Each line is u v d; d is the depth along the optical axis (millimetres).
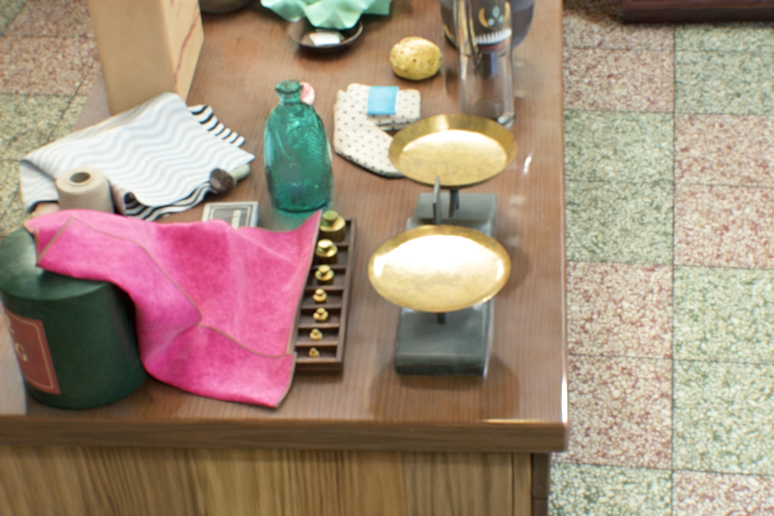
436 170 1757
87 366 1579
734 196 3385
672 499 2676
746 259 3203
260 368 1644
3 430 1624
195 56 2177
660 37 3963
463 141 1803
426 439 1583
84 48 4093
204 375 1633
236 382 1629
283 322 1705
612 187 3439
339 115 1994
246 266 1730
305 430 1589
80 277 1534
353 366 1645
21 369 1619
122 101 2061
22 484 1703
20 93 3923
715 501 2666
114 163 1967
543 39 2185
